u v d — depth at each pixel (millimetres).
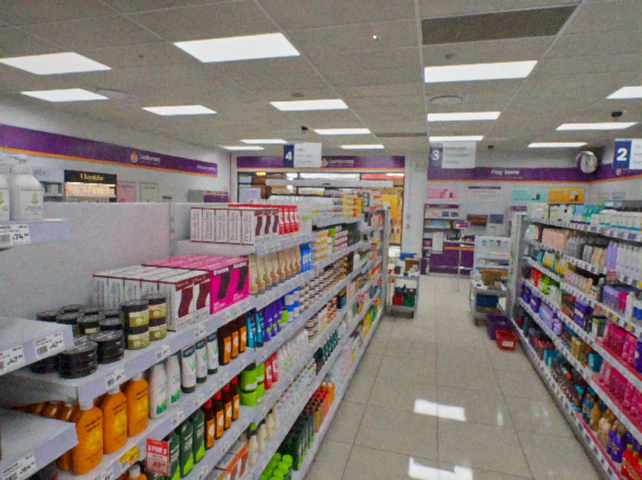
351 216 3803
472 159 6232
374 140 9818
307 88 5405
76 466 918
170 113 7265
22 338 760
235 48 4033
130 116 7674
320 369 2964
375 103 6144
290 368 2282
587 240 3584
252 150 12521
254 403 1827
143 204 1619
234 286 1576
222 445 1508
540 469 2694
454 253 9547
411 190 11888
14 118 6480
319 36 3695
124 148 8766
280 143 10798
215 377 1449
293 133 9673
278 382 2130
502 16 3216
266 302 1832
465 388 3853
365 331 4615
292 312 2269
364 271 4495
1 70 4997
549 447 2944
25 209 758
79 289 1345
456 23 3357
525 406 3538
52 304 1251
